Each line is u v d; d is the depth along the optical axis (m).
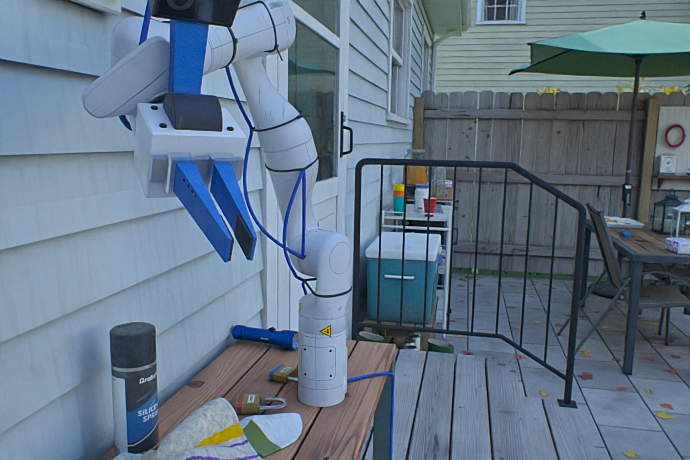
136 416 0.858
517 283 5.569
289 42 0.915
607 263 3.895
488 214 5.889
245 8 0.883
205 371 1.249
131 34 0.609
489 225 5.903
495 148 5.781
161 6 0.451
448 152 5.876
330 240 1.048
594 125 5.567
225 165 0.468
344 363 1.116
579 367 3.522
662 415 2.915
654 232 4.122
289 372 1.202
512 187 5.803
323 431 1.004
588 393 3.161
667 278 3.893
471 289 5.310
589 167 5.632
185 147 0.467
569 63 5.782
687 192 5.493
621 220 4.565
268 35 0.851
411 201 4.594
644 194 5.486
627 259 5.650
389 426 1.416
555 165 5.691
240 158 0.491
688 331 4.242
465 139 5.825
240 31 0.790
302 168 0.980
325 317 1.068
